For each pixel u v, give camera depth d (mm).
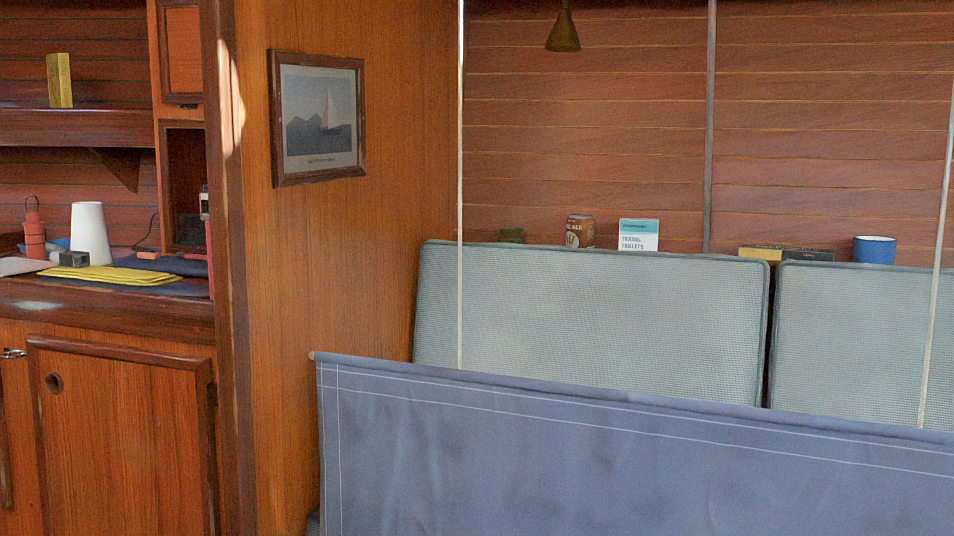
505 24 2077
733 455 1208
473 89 2095
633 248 1931
